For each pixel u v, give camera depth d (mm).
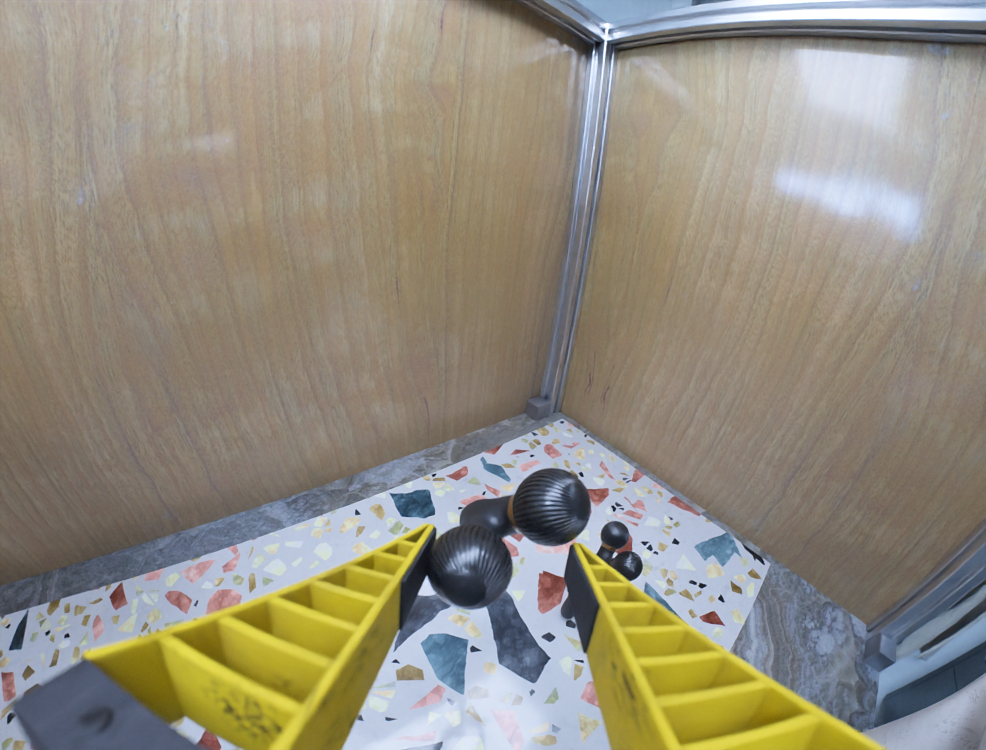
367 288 424
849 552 318
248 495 431
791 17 180
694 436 527
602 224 569
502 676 294
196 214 252
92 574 253
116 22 100
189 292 282
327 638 55
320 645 55
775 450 413
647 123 431
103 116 139
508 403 719
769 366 400
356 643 51
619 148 488
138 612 244
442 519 485
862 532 302
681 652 62
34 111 91
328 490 506
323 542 417
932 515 215
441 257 471
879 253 239
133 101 152
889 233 221
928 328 208
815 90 223
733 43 271
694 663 51
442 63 321
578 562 104
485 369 631
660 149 433
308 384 430
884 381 267
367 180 355
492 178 455
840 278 290
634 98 429
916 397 232
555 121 462
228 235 285
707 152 378
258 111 239
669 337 527
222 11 154
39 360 178
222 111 216
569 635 340
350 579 79
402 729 232
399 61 293
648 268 524
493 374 651
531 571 420
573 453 651
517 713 258
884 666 208
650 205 483
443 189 420
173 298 272
